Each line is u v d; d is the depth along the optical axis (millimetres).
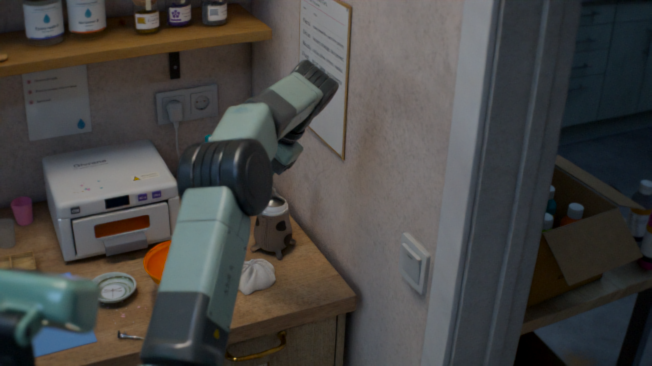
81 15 1544
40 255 1641
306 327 1602
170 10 1631
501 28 1020
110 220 1600
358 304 1607
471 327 1276
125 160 1716
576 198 1691
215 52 1873
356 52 1411
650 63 4251
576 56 3965
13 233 1711
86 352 1379
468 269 1206
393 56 1293
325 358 1669
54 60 1486
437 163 1230
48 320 619
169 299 899
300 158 1750
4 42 1564
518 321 1327
